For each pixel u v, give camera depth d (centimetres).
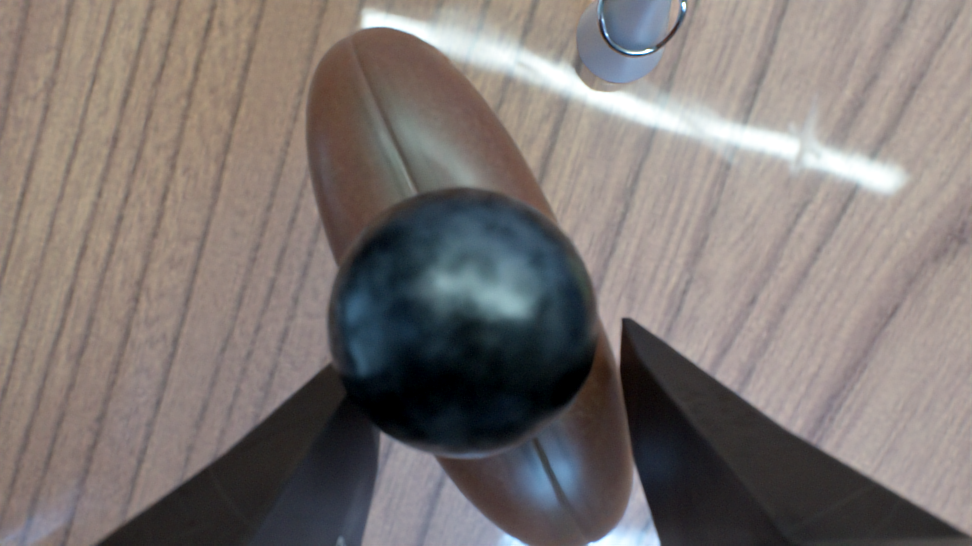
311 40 25.0
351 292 9.3
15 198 25.5
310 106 12.8
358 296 9.2
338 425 10.0
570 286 9.3
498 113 25.1
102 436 26.1
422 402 9.2
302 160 25.3
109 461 26.2
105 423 26.1
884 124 24.9
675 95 25.0
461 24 24.9
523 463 12.6
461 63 25.0
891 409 25.7
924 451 25.7
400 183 12.2
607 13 21.6
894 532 7.2
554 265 9.3
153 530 7.8
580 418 12.5
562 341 9.2
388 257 9.1
